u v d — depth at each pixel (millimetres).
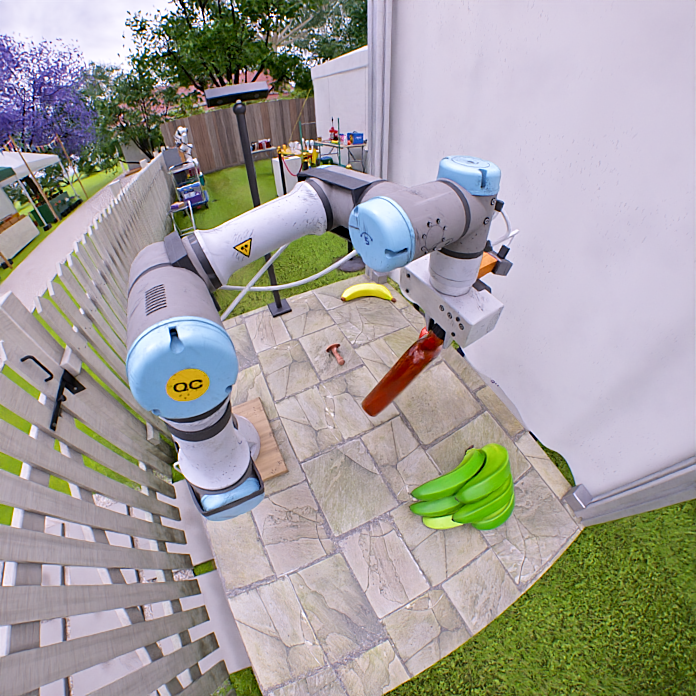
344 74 3538
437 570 368
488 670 631
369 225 196
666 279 209
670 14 97
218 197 4400
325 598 349
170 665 458
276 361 687
